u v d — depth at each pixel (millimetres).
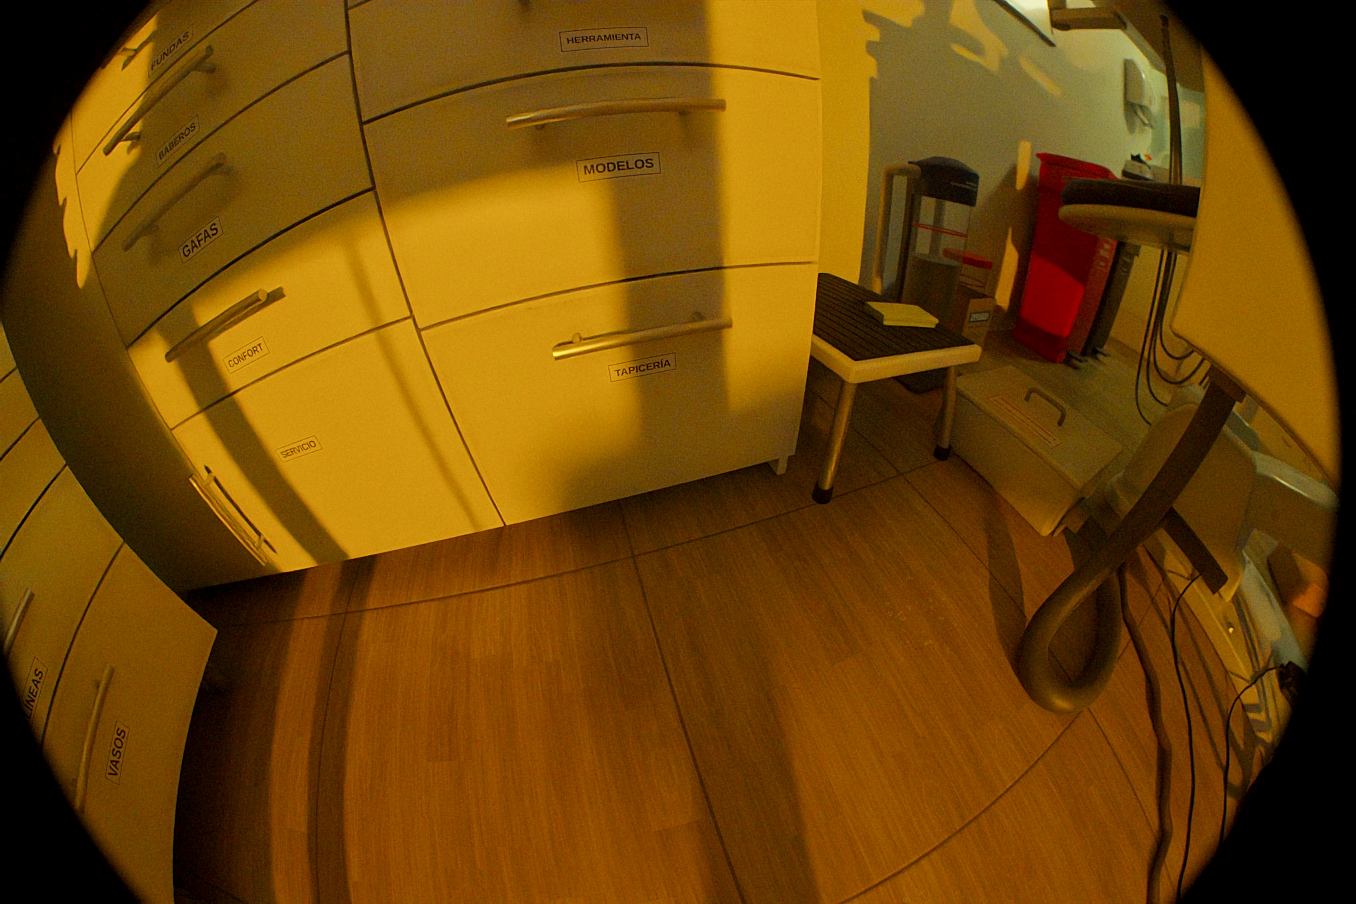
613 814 256
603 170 268
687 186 292
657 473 493
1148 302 820
